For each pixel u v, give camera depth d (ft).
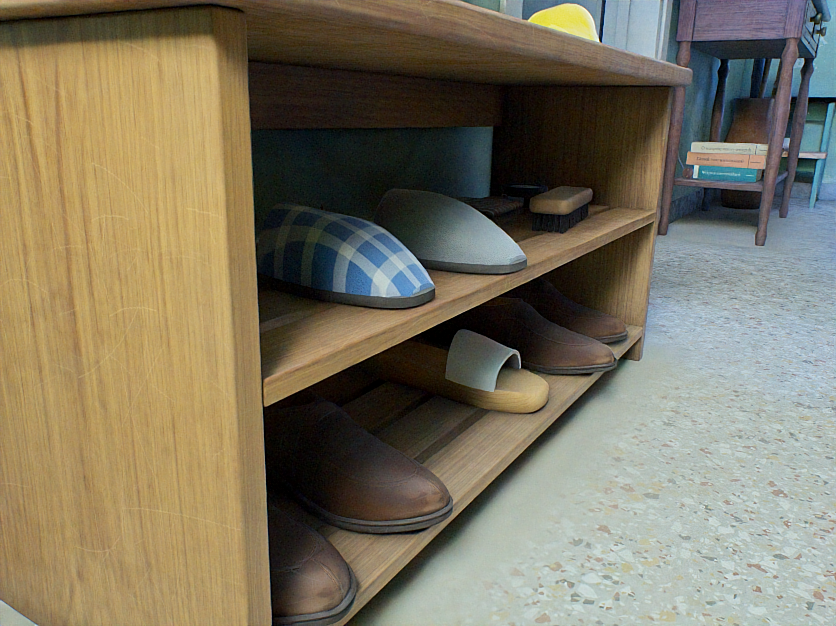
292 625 1.423
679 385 3.356
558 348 2.924
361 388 2.733
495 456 2.215
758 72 9.730
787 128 11.266
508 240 2.070
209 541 1.255
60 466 1.480
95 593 1.523
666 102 3.306
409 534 1.798
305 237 1.695
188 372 1.178
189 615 1.344
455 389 2.608
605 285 3.664
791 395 3.271
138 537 1.379
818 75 10.885
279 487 1.965
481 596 1.864
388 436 2.333
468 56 1.810
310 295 1.689
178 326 1.165
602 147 3.513
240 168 1.065
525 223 2.940
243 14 1.022
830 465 2.617
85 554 1.508
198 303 1.125
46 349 1.404
